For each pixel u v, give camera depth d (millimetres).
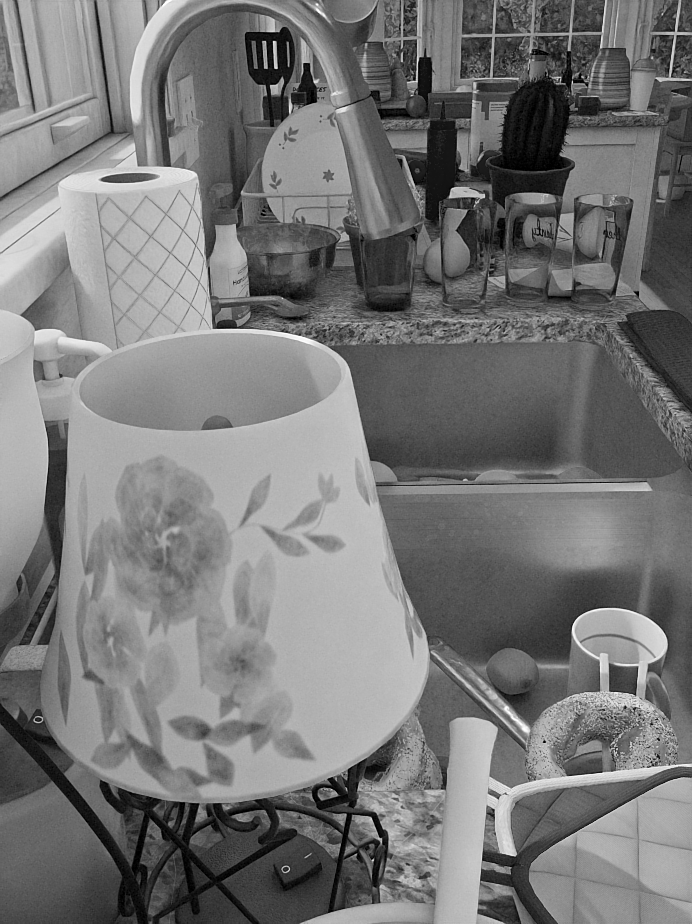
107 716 296
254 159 1774
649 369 1034
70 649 307
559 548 880
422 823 477
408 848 463
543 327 1203
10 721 311
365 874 450
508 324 1201
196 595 276
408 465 1296
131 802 327
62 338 507
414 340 1211
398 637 324
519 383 1245
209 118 1520
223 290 1158
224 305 982
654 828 438
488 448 1287
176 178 612
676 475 879
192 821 388
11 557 331
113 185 593
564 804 464
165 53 677
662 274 4588
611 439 1156
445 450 1288
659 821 442
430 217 1694
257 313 1239
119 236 591
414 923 318
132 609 282
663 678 910
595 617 865
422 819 479
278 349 340
